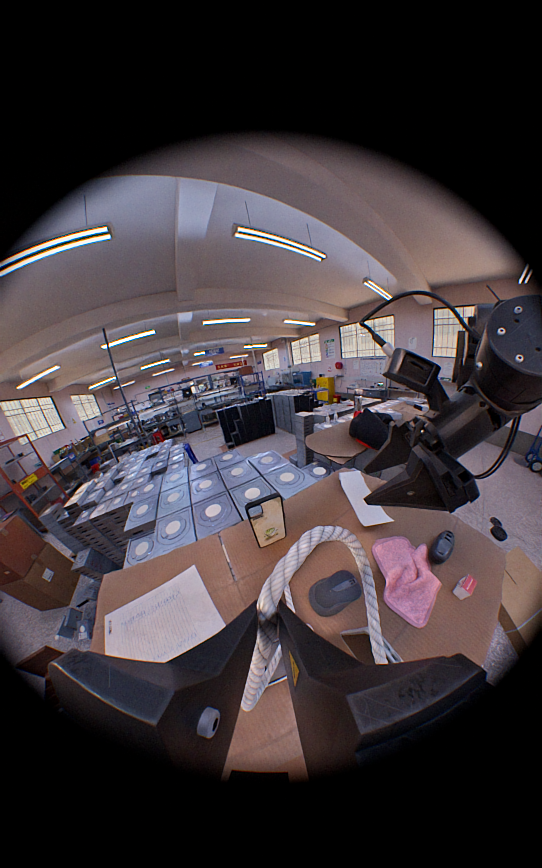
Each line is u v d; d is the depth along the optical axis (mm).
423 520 294
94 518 671
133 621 185
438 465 81
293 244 897
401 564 204
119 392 6851
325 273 1833
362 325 111
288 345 6691
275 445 3129
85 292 895
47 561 650
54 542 1269
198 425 5178
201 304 2107
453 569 169
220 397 5506
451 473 73
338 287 2292
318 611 196
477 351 55
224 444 3624
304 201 444
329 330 4492
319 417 1576
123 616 189
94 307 1238
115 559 818
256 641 54
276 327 5177
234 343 6774
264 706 84
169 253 976
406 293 81
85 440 3660
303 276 1966
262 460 731
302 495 485
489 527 693
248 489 562
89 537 673
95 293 1012
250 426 3349
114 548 793
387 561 237
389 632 137
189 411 4989
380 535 304
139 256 840
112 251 609
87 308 1168
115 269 846
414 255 896
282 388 8682
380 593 198
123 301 1457
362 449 652
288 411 3318
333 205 445
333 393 5502
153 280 1338
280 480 580
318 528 92
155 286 1483
